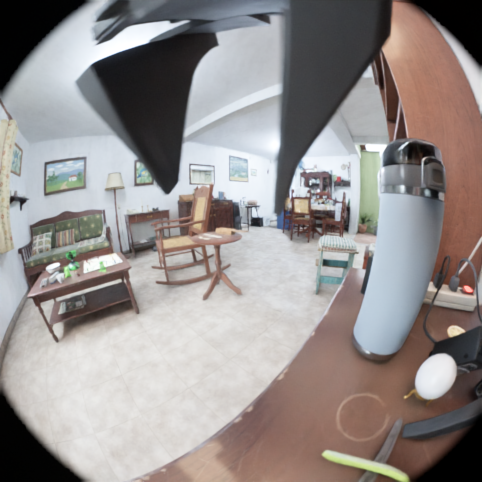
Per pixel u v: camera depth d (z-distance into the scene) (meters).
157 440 0.336
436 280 0.220
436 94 0.167
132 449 0.242
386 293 0.141
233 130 3.030
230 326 1.193
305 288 1.712
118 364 0.699
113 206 2.519
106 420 0.325
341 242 1.422
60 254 1.410
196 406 0.564
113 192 2.468
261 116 2.403
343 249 1.344
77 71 0.471
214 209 3.849
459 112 0.134
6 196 0.464
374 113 1.666
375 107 1.502
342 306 0.286
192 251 2.293
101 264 0.997
